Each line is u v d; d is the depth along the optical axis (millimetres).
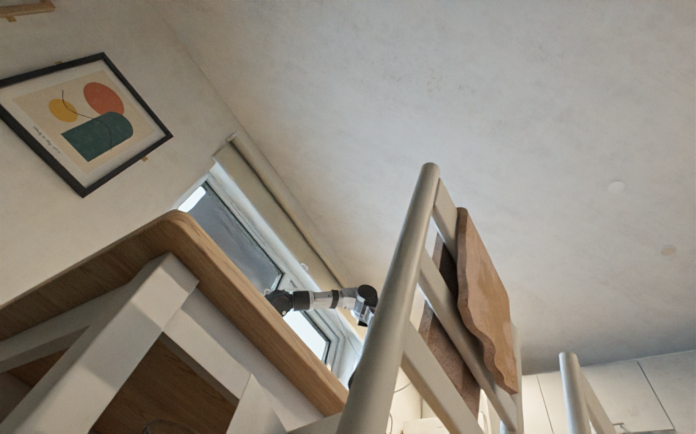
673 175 1899
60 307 577
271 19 1853
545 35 1669
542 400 2449
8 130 1131
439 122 1979
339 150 2184
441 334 404
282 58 1950
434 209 431
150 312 402
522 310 2600
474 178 2118
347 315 2422
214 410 672
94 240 1231
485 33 1709
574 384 571
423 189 426
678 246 2110
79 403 319
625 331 2528
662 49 1615
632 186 1971
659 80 1681
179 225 429
